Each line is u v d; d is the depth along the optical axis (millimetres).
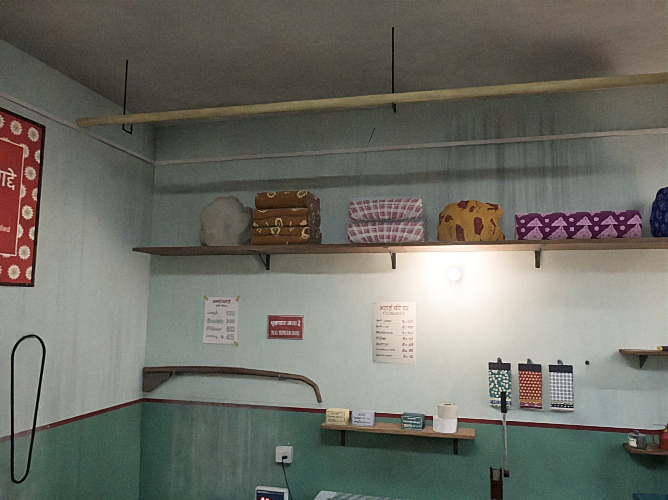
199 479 3343
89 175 3047
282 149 3446
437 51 2566
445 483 2971
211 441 3350
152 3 2181
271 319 3334
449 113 3194
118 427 3257
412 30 2373
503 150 3090
